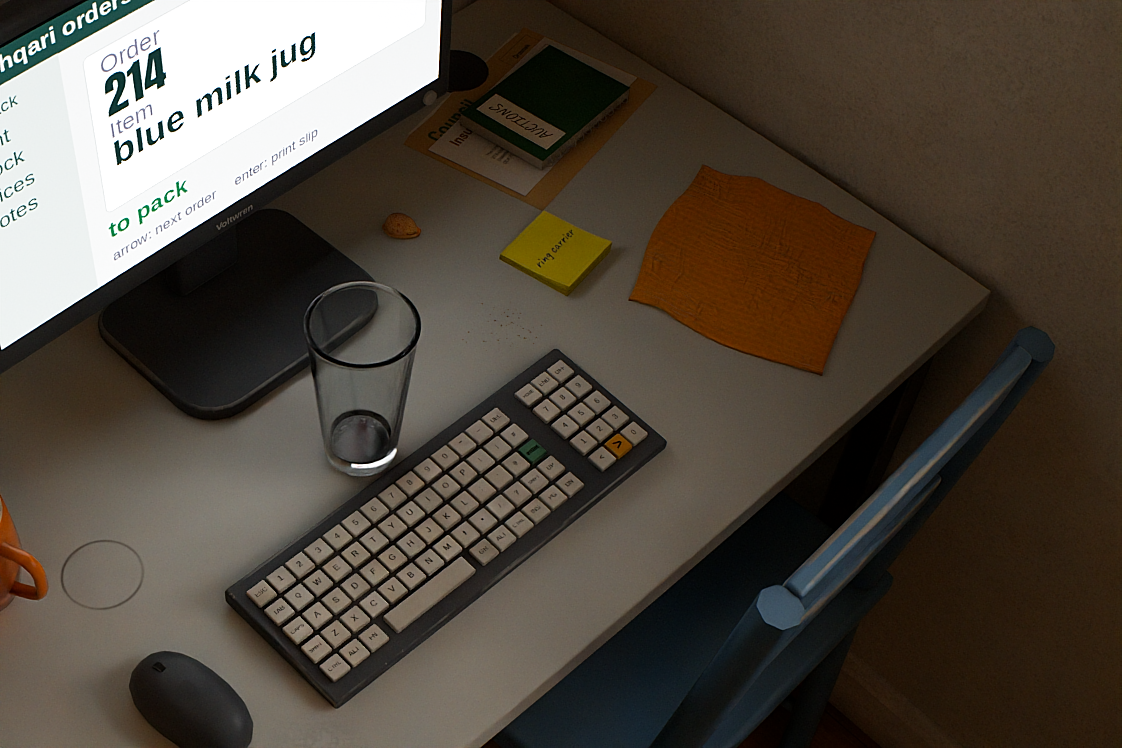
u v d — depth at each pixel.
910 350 1.344
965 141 1.323
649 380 1.351
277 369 1.375
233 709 1.181
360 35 1.274
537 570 1.257
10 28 1.041
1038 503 1.497
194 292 1.433
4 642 1.268
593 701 1.511
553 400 1.322
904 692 1.856
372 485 1.293
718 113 1.529
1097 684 1.560
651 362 1.362
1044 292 1.344
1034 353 1.194
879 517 1.121
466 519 1.272
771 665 1.512
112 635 1.262
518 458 1.294
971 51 1.259
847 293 1.382
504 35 1.619
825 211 1.436
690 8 1.509
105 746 1.209
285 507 1.313
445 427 1.343
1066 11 1.155
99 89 1.129
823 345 1.352
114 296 1.298
